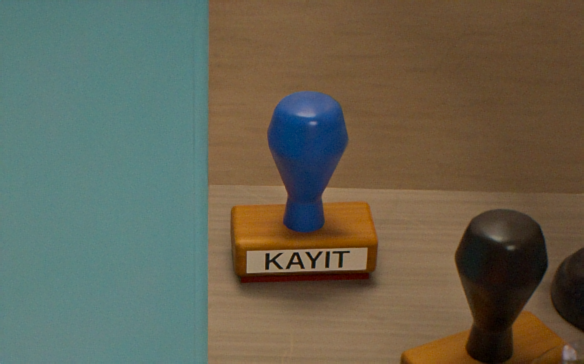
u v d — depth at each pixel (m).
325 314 0.666
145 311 0.535
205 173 0.526
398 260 0.696
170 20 0.481
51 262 0.493
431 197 0.735
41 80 0.456
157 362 0.552
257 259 0.674
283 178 0.664
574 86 1.696
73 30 0.456
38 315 0.499
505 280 0.570
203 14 0.491
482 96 1.713
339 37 1.687
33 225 0.480
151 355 0.548
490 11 1.654
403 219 0.721
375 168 1.777
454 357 0.605
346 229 0.676
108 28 0.465
